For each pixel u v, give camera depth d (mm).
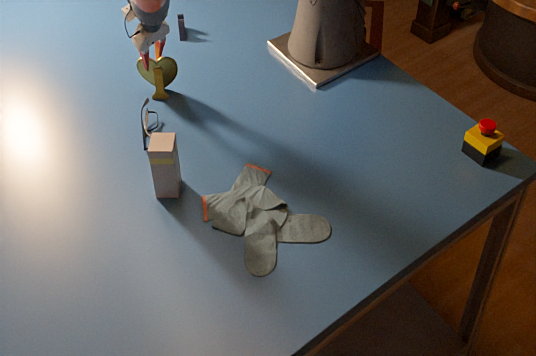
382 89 1604
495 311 2120
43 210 1291
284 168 1378
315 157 1405
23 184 1352
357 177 1351
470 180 1338
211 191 1325
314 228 1235
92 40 1811
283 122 1507
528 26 2883
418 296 1868
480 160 1365
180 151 1429
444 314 2109
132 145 1448
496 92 3072
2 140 1465
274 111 1542
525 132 2834
